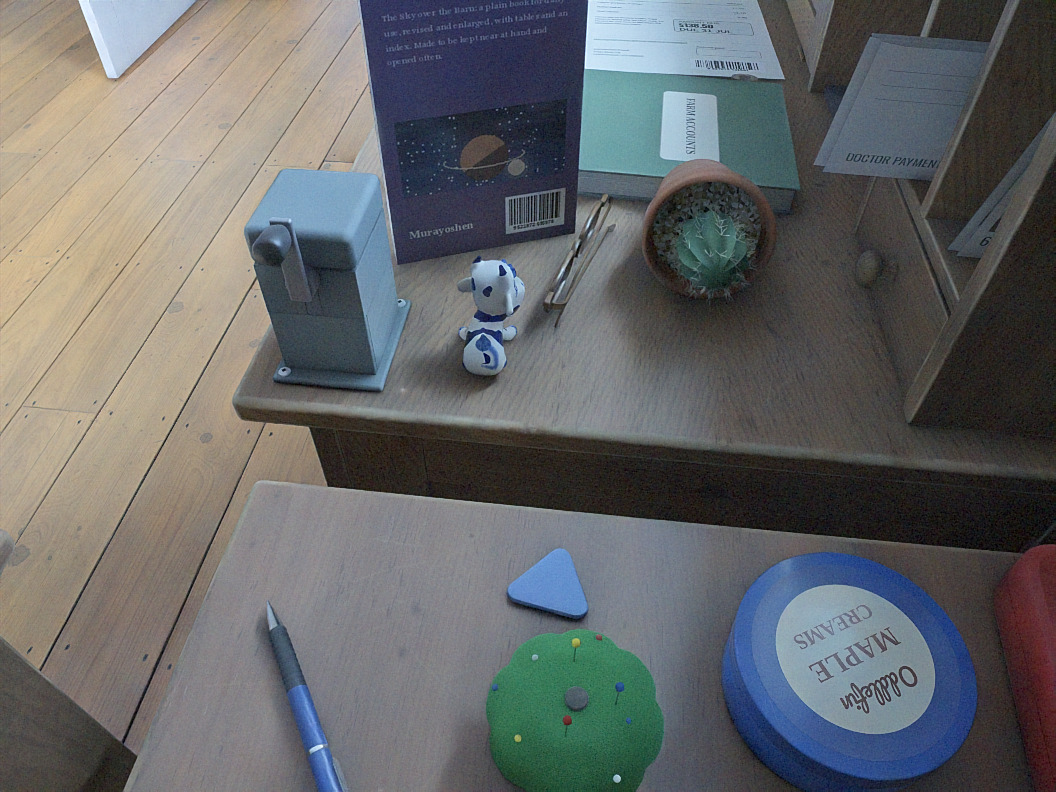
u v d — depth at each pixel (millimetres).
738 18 887
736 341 513
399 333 511
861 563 361
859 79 435
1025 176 350
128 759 509
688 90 710
